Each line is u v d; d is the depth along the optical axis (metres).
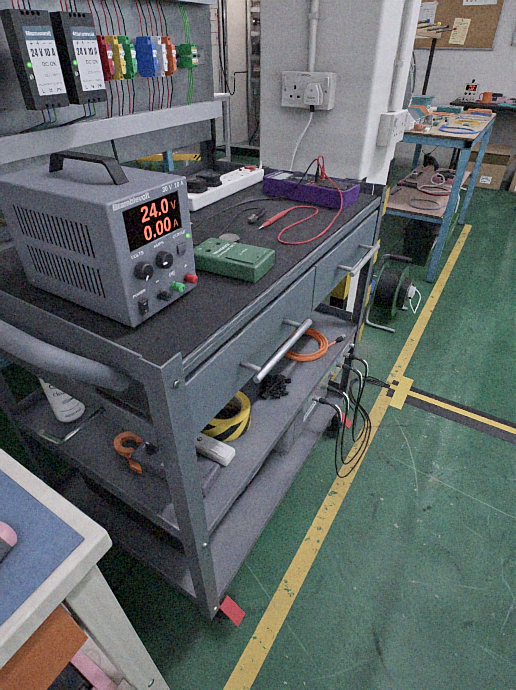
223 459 0.777
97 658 0.564
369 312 1.988
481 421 1.462
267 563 1.072
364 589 1.016
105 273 0.465
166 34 0.828
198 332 0.502
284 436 1.116
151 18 0.822
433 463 1.328
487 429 1.437
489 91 3.882
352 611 0.975
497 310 2.104
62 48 0.594
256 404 0.925
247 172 1.019
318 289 0.765
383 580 1.033
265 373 0.552
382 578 1.037
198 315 0.534
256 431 0.860
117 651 0.433
